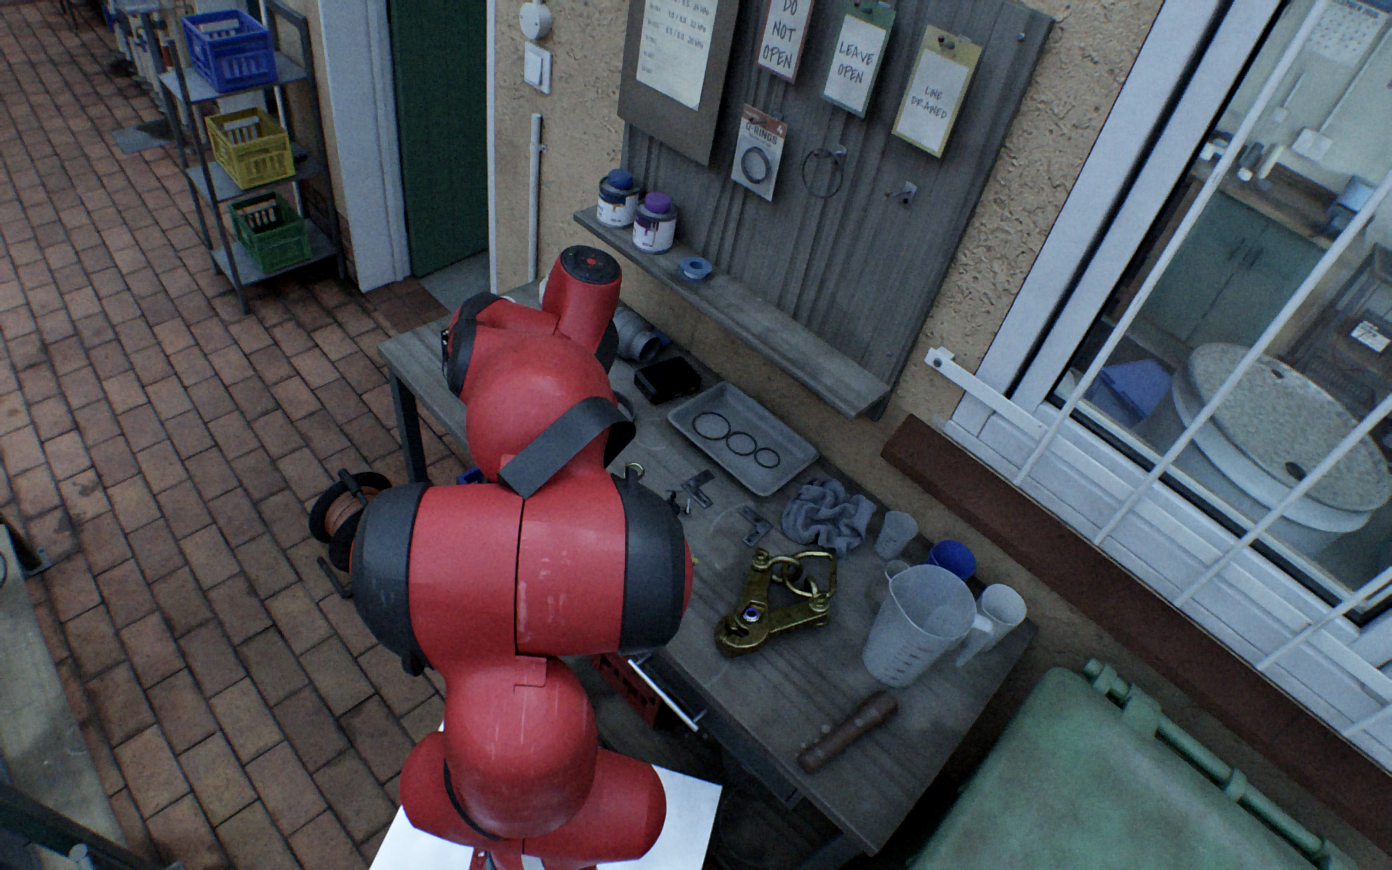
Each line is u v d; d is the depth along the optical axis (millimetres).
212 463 2057
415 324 2654
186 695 1576
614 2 1177
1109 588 976
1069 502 998
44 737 1267
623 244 1270
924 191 930
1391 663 761
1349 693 797
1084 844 713
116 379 2207
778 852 1324
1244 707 876
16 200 2800
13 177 2920
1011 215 879
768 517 1195
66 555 1747
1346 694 801
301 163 2461
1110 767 782
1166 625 938
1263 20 610
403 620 406
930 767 934
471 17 2329
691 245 1293
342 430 2245
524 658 429
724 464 1220
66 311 2382
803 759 893
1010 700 1249
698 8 1001
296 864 1385
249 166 2375
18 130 3220
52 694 1328
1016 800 740
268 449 2135
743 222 1181
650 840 629
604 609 423
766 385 1347
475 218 2904
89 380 2181
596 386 507
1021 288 915
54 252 2599
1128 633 951
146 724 1507
